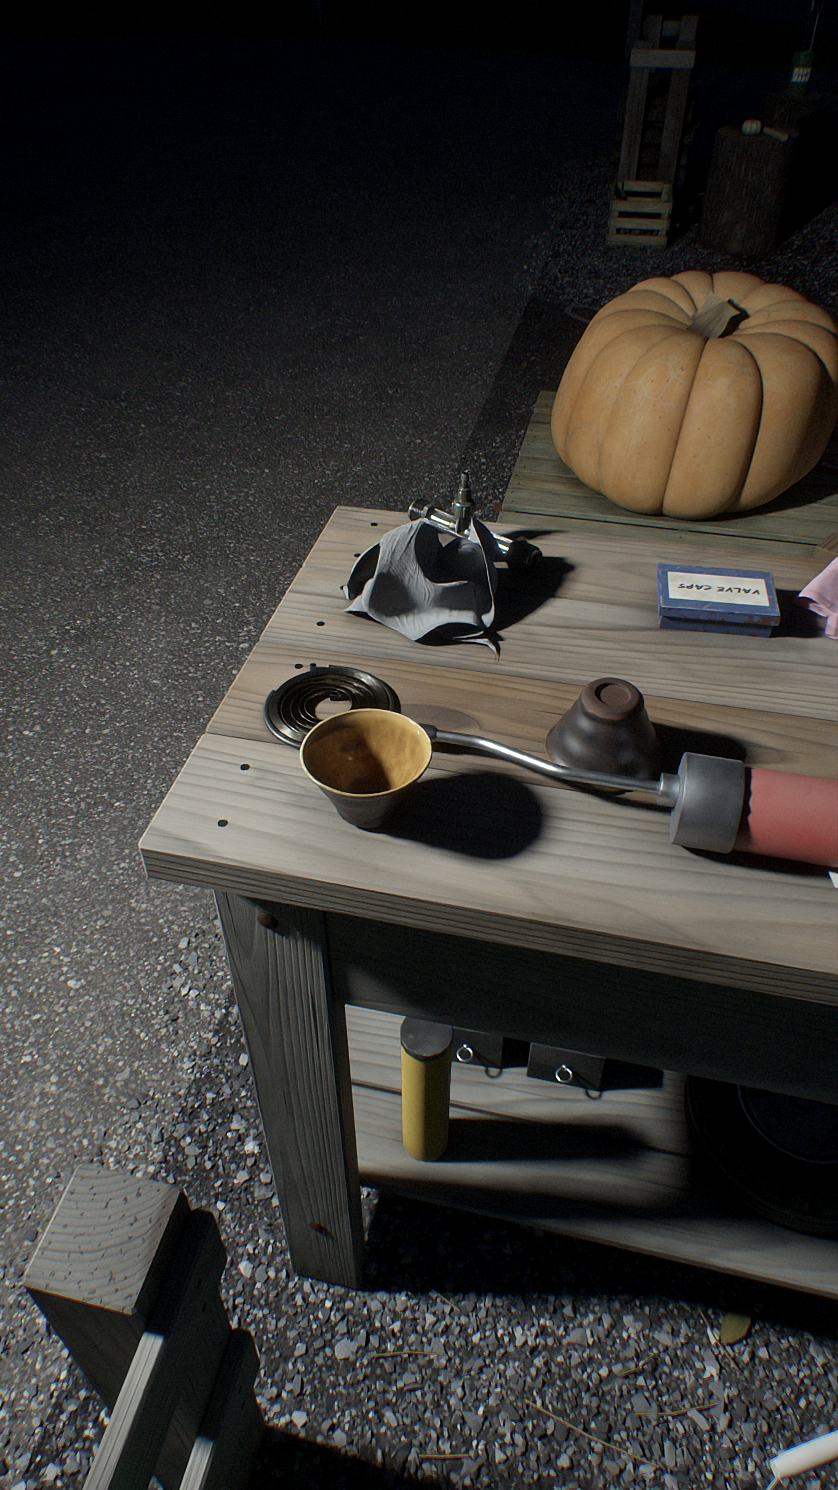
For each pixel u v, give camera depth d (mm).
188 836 695
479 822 704
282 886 682
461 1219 1320
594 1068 1187
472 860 677
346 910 683
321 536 1005
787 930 632
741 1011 716
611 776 692
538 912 643
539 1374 1185
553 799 721
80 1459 1120
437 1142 1129
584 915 641
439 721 787
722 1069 768
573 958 722
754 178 4373
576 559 970
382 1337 1215
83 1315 704
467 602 883
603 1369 1185
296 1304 1241
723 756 755
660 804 684
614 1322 1227
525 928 651
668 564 914
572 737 731
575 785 732
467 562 892
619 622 889
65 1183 1353
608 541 996
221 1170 1368
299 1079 928
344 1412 1156
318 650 859
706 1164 1125
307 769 662
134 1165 1373
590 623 888
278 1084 944
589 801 719
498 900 651
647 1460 1120
